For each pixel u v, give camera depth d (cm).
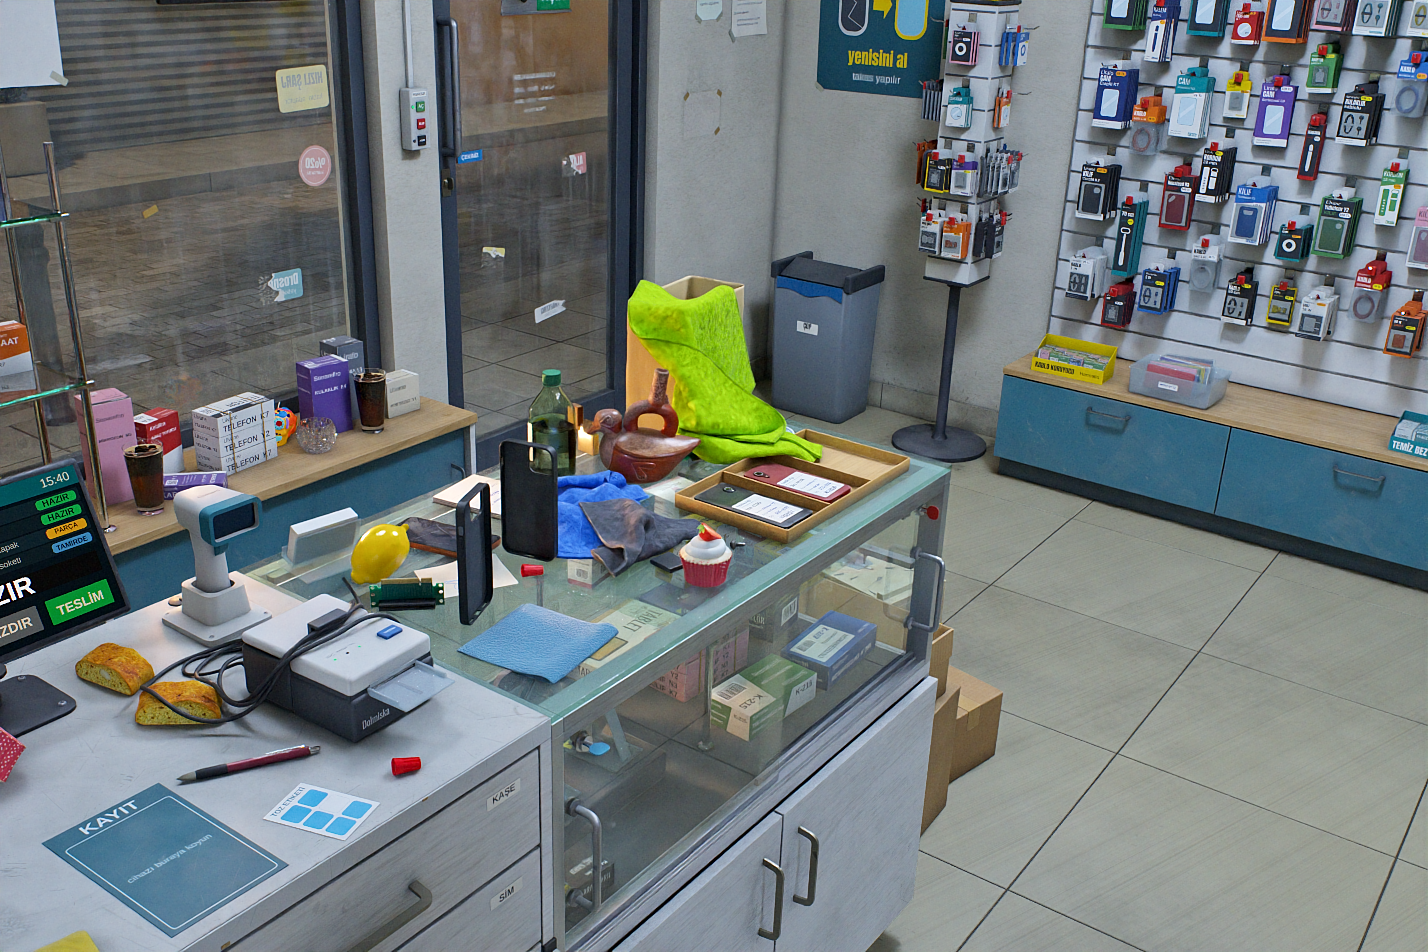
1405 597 393.3
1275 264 425.6
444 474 371.7
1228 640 365.5
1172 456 425.0
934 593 227.9
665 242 478.4
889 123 490.7
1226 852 281.6
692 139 476.2
